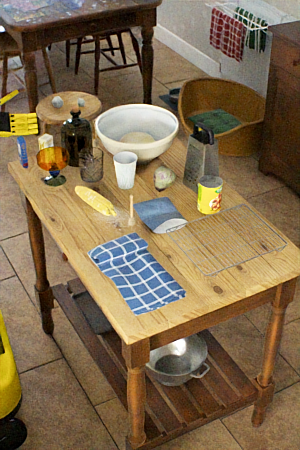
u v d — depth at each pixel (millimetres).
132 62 5069
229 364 2434
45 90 4703
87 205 2189
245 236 2059
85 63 5060
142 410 2025
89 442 2441
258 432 2469
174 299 1835
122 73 4914
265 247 2017
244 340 2842
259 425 2470
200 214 2148
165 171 2221
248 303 2000
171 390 2342
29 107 4067
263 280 1901
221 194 2131
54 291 2745
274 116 3592
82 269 1942
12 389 2237
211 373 2401
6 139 4171
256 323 2920
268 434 2460
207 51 4848
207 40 4800
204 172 2174
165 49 5267
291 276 1944
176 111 4444
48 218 2135
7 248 3331
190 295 1855
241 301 1977
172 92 4590
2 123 2167
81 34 3930
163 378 2277
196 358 2404
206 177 2134
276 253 1995
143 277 1903
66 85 4762
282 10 3934
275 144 3653
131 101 4559
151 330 1767
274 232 2074
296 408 2553
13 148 4084
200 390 2341
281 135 3577
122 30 4437
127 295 1837
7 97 2218
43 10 3865
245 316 2960
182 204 2191
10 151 4057
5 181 3800
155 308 1810
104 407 2569
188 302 1834
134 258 1965
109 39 5070
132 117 2465
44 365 2737
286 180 3660
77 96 3200
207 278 1910
